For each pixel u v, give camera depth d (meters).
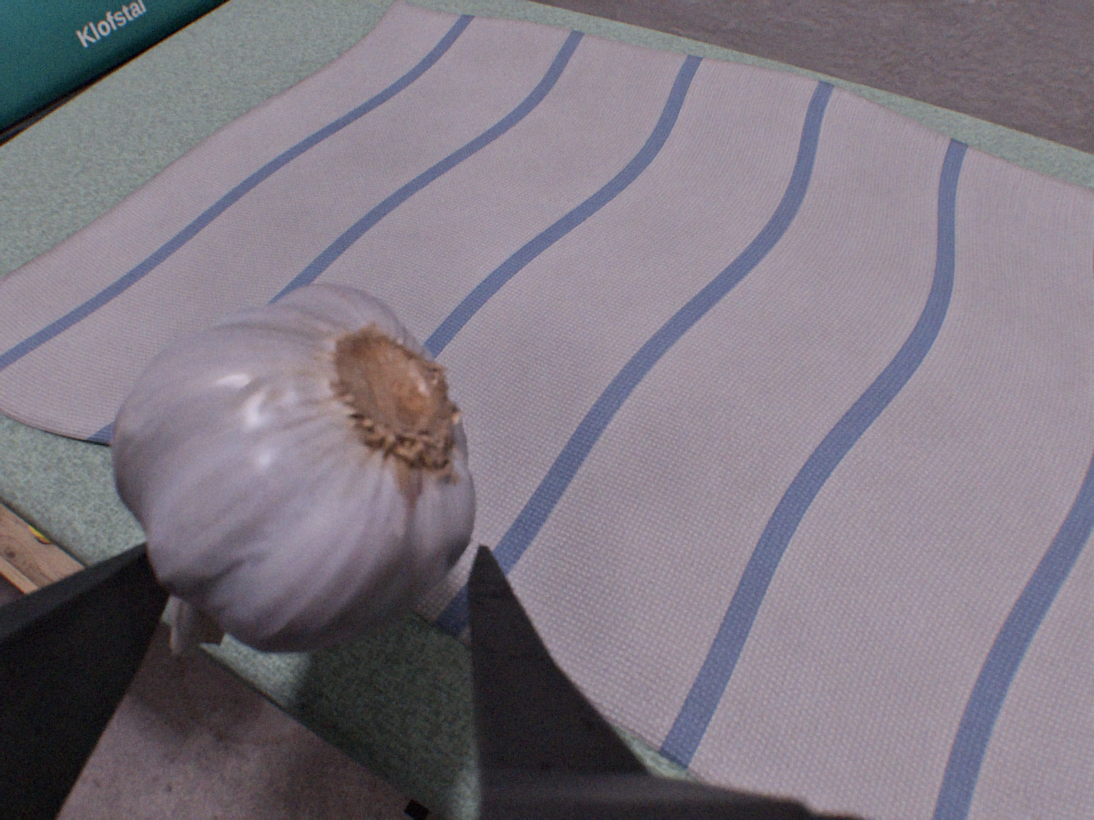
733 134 0.295
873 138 0.292
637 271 0.249
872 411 0.212
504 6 0.369
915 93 0.427
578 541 0.190
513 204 0.272
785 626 0.175
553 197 0.273
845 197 0.270
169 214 0.275
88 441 0.214
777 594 0.180
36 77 0.336
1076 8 0.350
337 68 0.335
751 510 0.194
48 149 0.309
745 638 0.174
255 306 0.108
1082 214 0.263
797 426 0.210
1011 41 0.379
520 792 0.051
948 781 0.153
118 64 0.369
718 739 0.160
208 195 0.281
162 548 0.089
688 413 0.213
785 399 0.215
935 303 0.237
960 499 0.194
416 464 0.099
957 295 0.238
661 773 0.157
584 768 0.067
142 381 0.092
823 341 0.228
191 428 0.088
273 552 0.086
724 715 0.163
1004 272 0.245
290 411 0.090
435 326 0.236
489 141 0.296
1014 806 0.149
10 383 0.227
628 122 0.302
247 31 0.365
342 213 0.272
